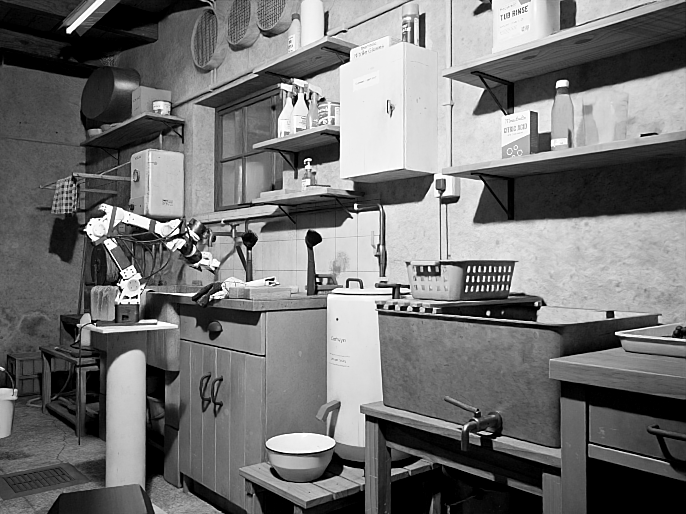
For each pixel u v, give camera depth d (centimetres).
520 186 204.0
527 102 202.4
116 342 219.6
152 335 281.6
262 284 244.1
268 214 319.0
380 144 229.1
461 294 170.2
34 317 521.4
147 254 440.7
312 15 269.7
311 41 269.5
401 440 170.9
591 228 184.9
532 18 180.2
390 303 171.4
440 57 231.5
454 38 226.4
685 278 164.5
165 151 385.4
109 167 485.2
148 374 350.4
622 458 114.0
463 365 153.4
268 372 218.8
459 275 169.0
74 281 542.5
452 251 225.9
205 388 248.7
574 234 189.1
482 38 216.7
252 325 221.9
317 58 272.0
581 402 119.8
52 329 530.4
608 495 179.9
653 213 171.1
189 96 386.8
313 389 231.5
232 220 341.3
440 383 159.4
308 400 230.0
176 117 387.6
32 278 520.7
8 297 508.9
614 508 178.5
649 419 110.3
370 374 206.1
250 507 205.1
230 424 233.1
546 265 196.3
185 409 262.3
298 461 190.8
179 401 266.8
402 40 230.8
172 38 413.0
